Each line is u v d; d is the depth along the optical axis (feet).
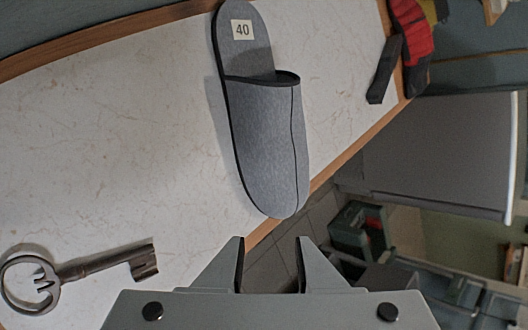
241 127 0.975
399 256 6.377
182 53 0.905
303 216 5.768
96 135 0.760
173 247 0.932
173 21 0.878
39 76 0.655
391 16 1.727
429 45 1.774
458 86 6.884
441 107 4.252
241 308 0.253
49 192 0.691
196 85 0.946
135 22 0.803
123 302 0.254
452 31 6.327
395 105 1.876
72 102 0.713
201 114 0.965
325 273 0.379
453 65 6.718
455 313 4.989
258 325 0.236
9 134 0.621
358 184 5.805
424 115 4.492
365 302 0.256
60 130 0.700
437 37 6.658
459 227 8.910
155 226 0.889
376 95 1.561
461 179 4.211
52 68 0.673
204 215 1.000
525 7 4.868
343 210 6.531
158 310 0.242
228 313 0.247
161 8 0.849
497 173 3.778
